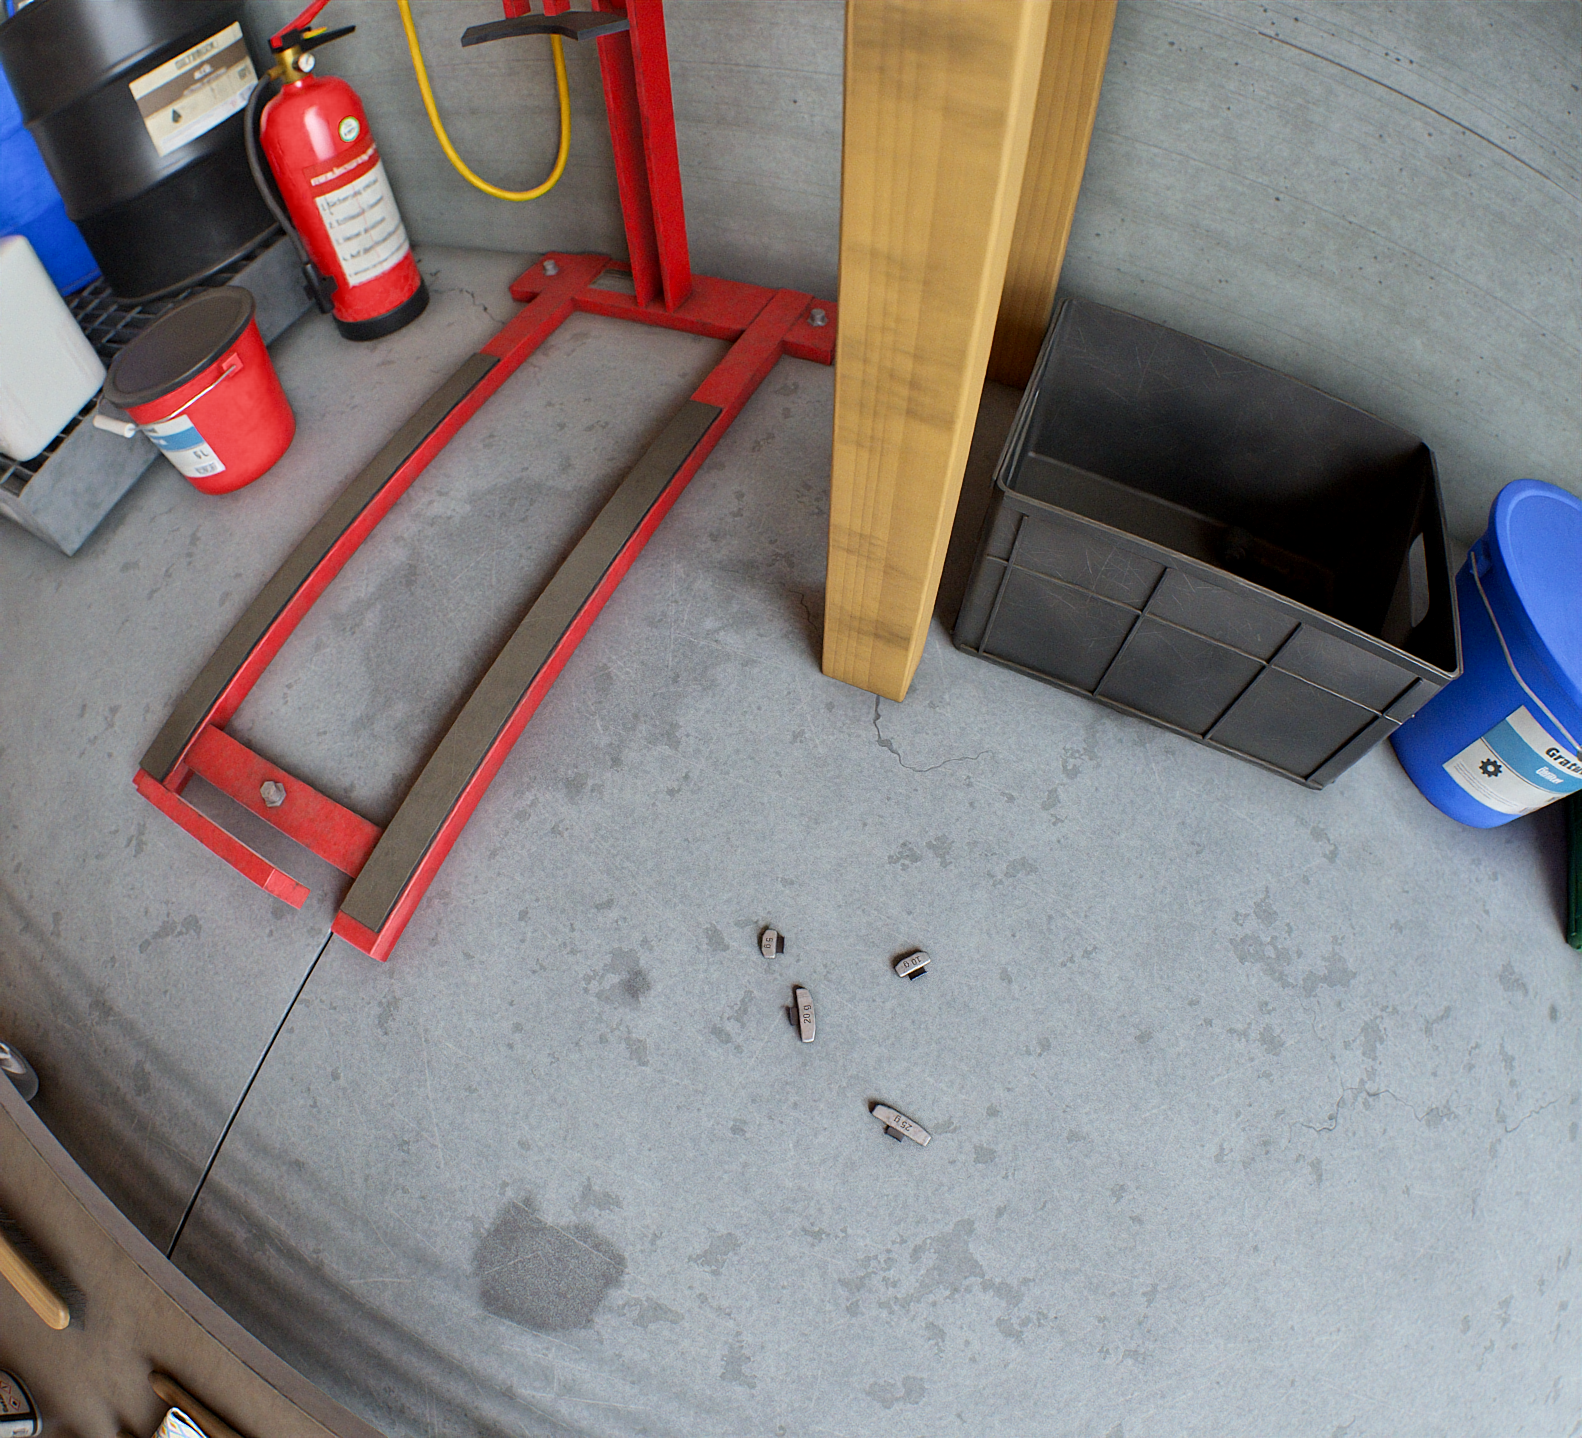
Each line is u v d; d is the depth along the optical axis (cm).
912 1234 52.4
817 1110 57.2
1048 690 73.8
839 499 54.2
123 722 74.9
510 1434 44.5
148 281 90.3
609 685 75.2
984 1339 48.1
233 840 58.7
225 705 73.3
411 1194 53.7
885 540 55.7
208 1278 48.5
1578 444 62.3
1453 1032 55.6
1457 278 58.4
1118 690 69.6
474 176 90.6
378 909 61.5
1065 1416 44.3
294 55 68.6
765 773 70.6
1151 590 57.8
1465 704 57.4
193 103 73.4
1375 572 68.4
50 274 97.9
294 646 78.7
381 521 86.7
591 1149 55.9
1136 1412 43.8
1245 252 70.8
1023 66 25.9
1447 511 81.4
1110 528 54.9
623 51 70.5
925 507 51.3
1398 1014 57.2
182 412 77.0
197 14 64.3
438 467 90.4
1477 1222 46.5
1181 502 83.3
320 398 99.2
